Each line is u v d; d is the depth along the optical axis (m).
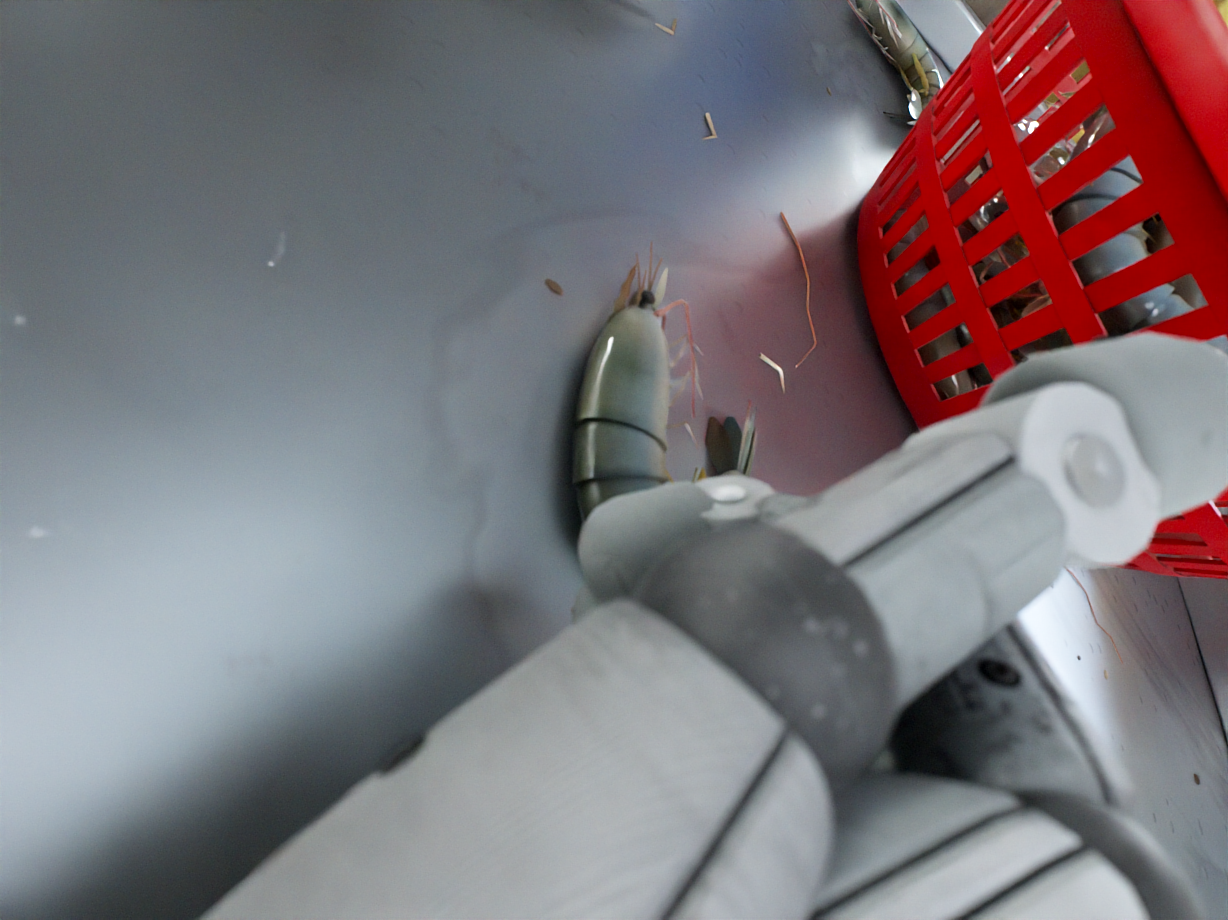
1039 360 0.069
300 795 0.095
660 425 0.145
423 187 0.147
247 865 0.089
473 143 0.161
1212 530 0.191
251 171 0.124
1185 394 0.062
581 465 0.135
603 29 0.214
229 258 0.116
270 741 0.095
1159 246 0.201
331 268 0.127
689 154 0.220
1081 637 0.279
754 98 0.264
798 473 0.196
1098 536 0.057
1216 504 0.296
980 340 0.208
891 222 0.267
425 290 0.138
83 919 0.078
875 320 0.249
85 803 0.082
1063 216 0.209
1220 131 0.137
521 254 0.158
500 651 0.121
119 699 0.087
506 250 0.156
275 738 0.096
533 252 0.161
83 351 0.098
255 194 0.122
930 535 0.051
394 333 0.130
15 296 0.095
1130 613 0.324
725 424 0.180
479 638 0.120
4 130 0.101
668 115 0.220
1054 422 0.058
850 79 0.341
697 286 0.197
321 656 0.103
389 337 0.129
